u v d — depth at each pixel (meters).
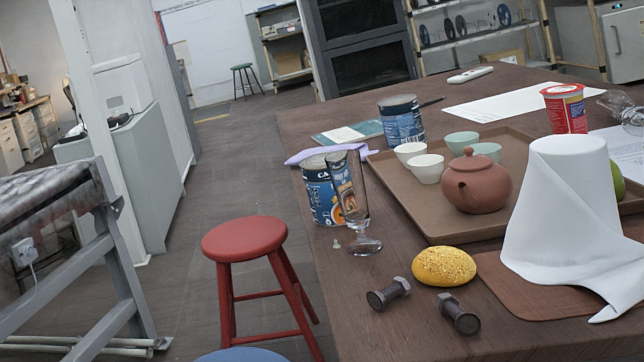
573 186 0.616
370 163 1.135
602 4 3.406
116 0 3.621
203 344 1.958
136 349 1.902
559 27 3.845
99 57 3.708
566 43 3.810
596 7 3.390
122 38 3.657
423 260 0.695
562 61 3.812
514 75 1.599
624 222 0.707
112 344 2.022
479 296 0.641
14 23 7.857
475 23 4.087
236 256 1.597
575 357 0.535
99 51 3.701
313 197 0.949
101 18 3.660
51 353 2.191
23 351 2.270
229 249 1.644
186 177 4.203
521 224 0.671
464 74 1.703
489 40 4.089
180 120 4.374
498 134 1.134
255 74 7.369
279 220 1.753
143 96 3.371
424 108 1.519
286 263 1.817
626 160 0.873
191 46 7.459
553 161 0.625
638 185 0.747
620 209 0.717
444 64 4.173
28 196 1.612
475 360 0.553
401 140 1.222
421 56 3.843
